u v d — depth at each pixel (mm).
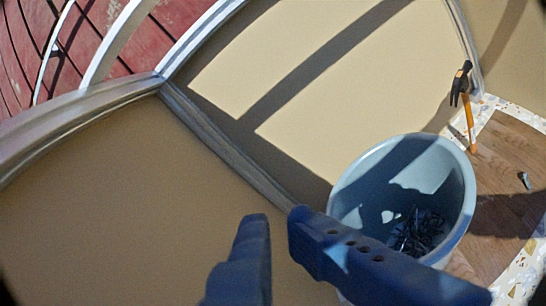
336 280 91
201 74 442
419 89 479
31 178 96
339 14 401
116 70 613
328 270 97
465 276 226
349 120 507
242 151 515
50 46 451
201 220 294
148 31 570
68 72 578
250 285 62
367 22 408
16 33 354
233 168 498
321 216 130
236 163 500
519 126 273
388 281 56
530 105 233
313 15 402
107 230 155
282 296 298
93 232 138
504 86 332
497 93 383
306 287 372
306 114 496
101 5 490
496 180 291
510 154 278
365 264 71
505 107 345
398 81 469
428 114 512
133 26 194
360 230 408
